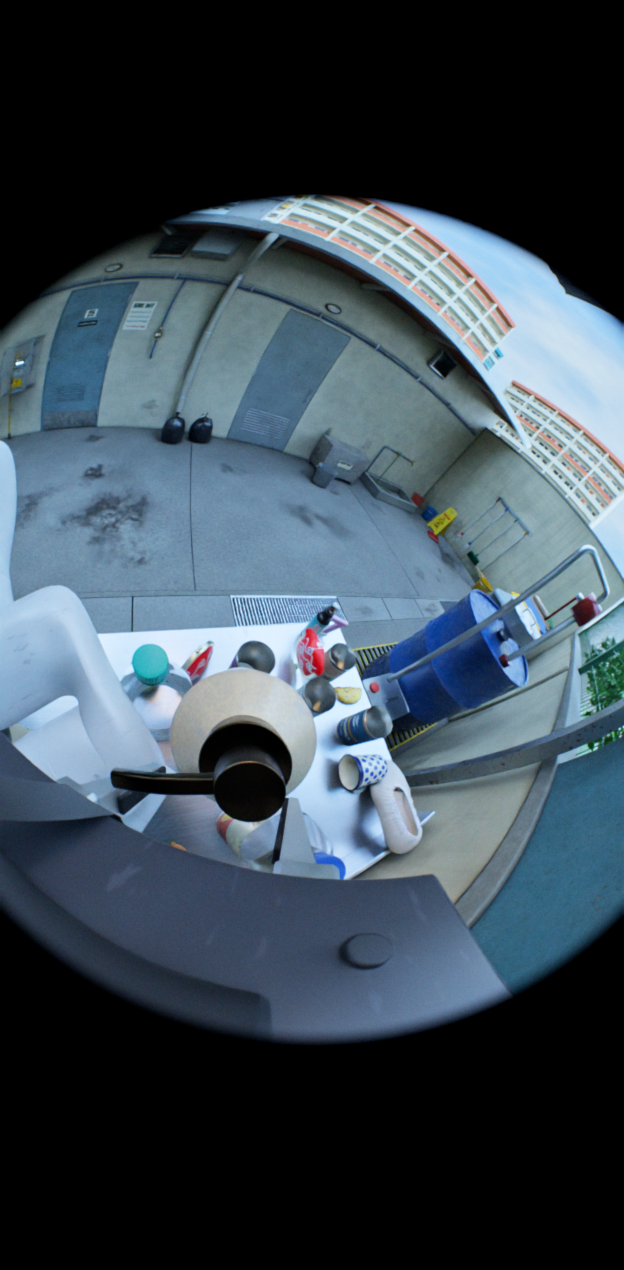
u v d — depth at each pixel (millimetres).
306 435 3289
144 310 876
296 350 2043
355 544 2828
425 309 1107
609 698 1140
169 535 1690
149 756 155
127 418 2058
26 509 1088
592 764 283
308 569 2206
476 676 1040
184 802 356
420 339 1988
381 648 1982
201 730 91
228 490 2302
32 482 1185
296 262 813
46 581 1042
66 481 1400
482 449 3820
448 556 4360
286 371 2295
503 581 3943
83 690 137
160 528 1681
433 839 411
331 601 2150
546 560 3217
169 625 1372
